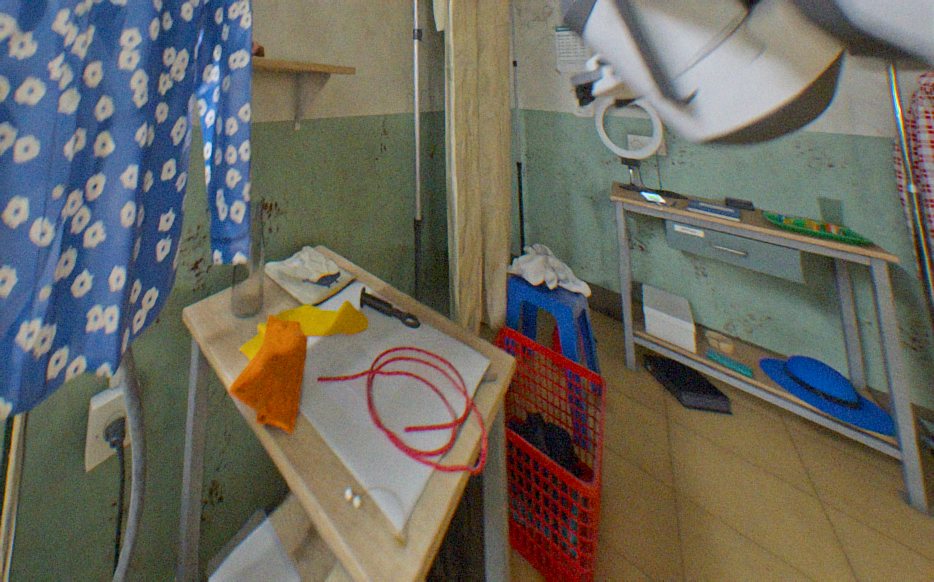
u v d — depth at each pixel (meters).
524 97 2.640
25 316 0.350
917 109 1.397
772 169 1.751
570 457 1.184
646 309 1.753
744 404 1.565
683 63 0.271
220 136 0.558
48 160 0.371
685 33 0.270
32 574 0.577
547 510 0.971
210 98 0.603
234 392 0.550
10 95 0.358
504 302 1.663
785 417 1.510
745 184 1.810
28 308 0.352
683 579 0.983
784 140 1.733
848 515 1.157
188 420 0.715
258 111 0.986
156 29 0.476
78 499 0.629
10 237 0.353
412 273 1.573
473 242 1.529
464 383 0.584
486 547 0.615
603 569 0.996
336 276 0.858
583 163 2.327
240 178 0.522
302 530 0.789
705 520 1.124
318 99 1.178
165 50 0.505
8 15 0.359
